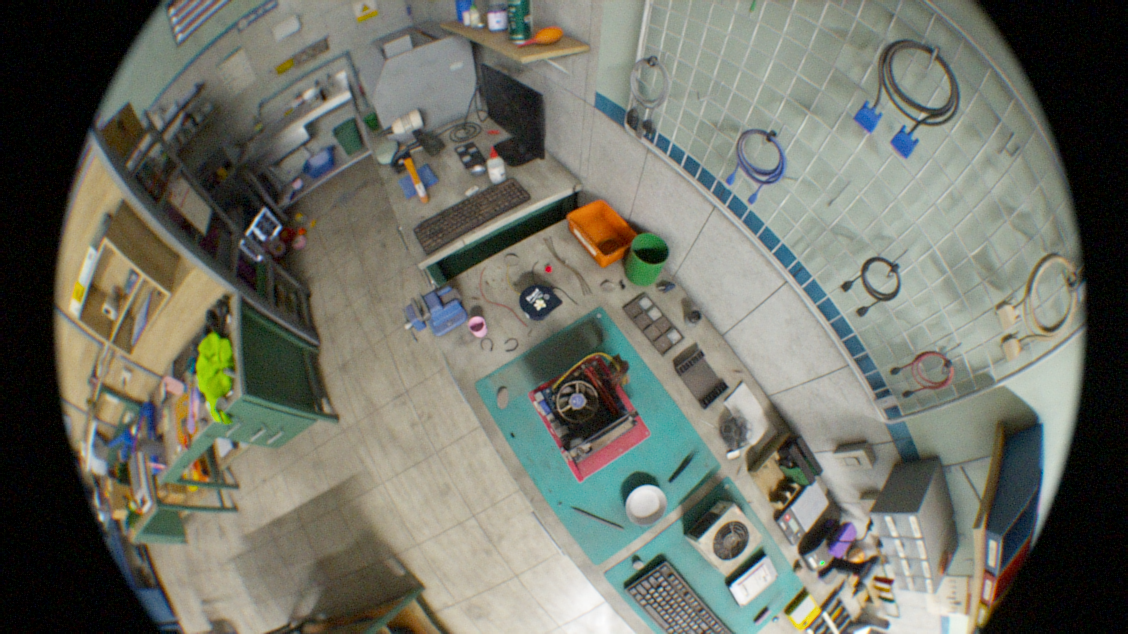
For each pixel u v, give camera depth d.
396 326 1.785
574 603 1.182
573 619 1.138
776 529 0.657
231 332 0.886
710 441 0.778
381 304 1.844
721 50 0.393
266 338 1.183
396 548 1.242
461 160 1.198
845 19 0.179
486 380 0.832
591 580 0.618
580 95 0.844
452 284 0.954
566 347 0.879
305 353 1.517
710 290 0.860
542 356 0.866
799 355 0.653
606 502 0.709
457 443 1.525
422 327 0.831
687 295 0.965
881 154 0.275
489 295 0.941
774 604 0.542
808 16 0.227
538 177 1.165
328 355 1.678
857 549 0.553
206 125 1.043
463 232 1.024
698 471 0.742
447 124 1.345
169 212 0.995
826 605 0.493
